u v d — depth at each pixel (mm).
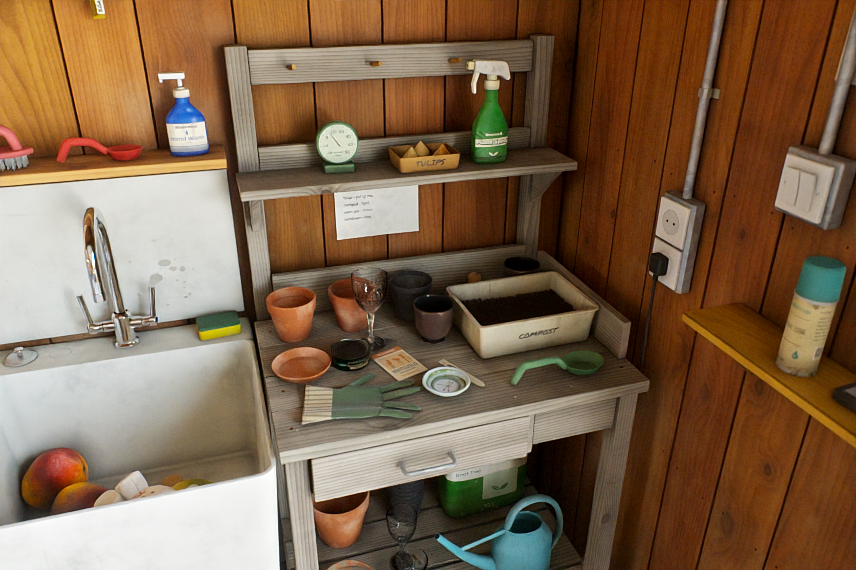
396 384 1358
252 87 1467
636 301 1550
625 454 1496
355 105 1551
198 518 1167
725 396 1305
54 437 1528
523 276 1639
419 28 1522
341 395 1332
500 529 1698
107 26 1337
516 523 1772
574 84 1685
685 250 1317
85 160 1378
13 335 1528
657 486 1566
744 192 1189
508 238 1824
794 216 1054
